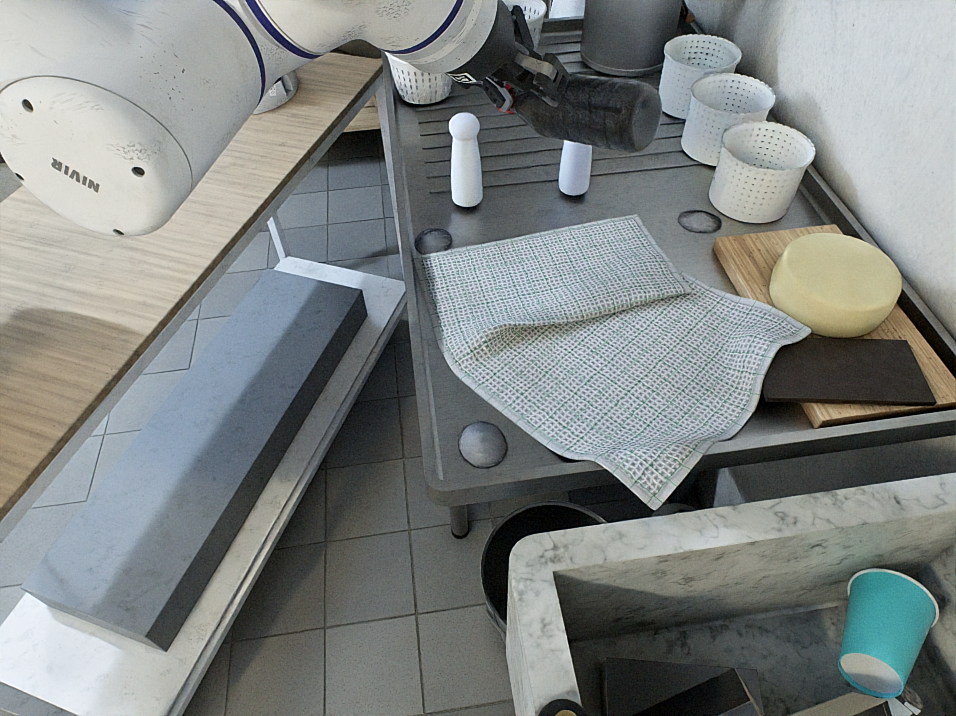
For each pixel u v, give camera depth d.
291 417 1.518
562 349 0.778
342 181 2.468
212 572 1.343
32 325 0.919
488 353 0.775
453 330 0.802
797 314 0.752
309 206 2.375
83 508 1.342
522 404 0.728
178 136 0.359
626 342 0.782
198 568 1.290
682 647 0.808
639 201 0.959
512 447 0.697
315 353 1.593
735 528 0.642
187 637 1.270
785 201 0.898
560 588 0.659
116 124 0.329
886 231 0.837
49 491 1.654
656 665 0.750
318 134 1.215
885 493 0.661
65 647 1.264
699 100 1.025
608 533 0.642
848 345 0.733
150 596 1.221
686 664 0.750
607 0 1.106
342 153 2.588
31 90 0.321
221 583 1.337
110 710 1.190
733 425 0.700
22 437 0.798
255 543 1.390
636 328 0.796
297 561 1.518
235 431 1.454
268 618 1.436
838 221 0.898
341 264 2.170
